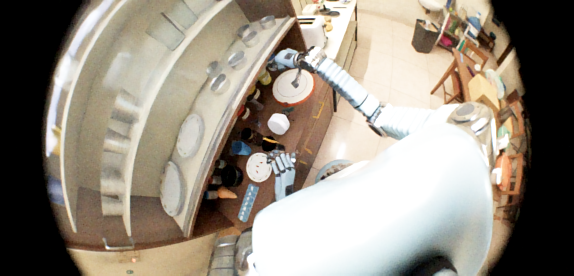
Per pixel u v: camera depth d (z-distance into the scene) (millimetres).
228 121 442
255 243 89
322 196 98
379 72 1437
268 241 79
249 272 93
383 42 1506
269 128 765
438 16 740
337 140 1428
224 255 126
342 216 65
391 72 1379
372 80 1447
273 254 67
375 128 370
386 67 1416
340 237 55
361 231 52
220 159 826
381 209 55
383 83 1390
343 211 67
